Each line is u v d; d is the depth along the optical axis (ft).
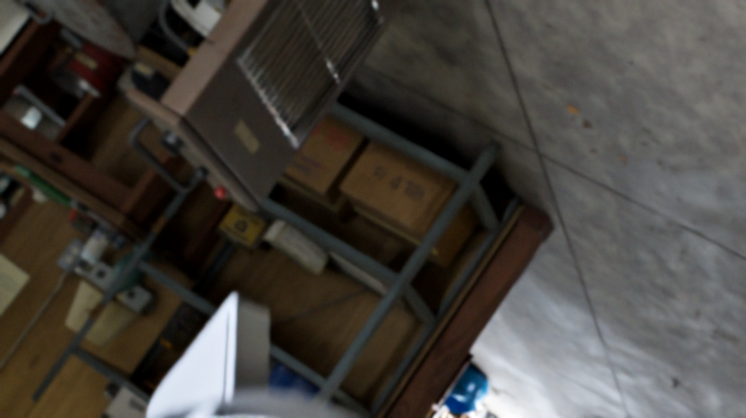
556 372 20.401
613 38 7.179
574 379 19.906
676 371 14.555
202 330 12.231
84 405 12.315
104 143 13.341
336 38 6.682
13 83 12.116
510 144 10.322
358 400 11.521
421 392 11.430
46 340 12.698
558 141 9.489
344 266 11.272
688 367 13.962
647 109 7.839
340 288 11.965
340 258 10.922
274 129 6.547
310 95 6.790
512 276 11.660
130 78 12.603
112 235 11.087
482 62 8.910
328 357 11.754
